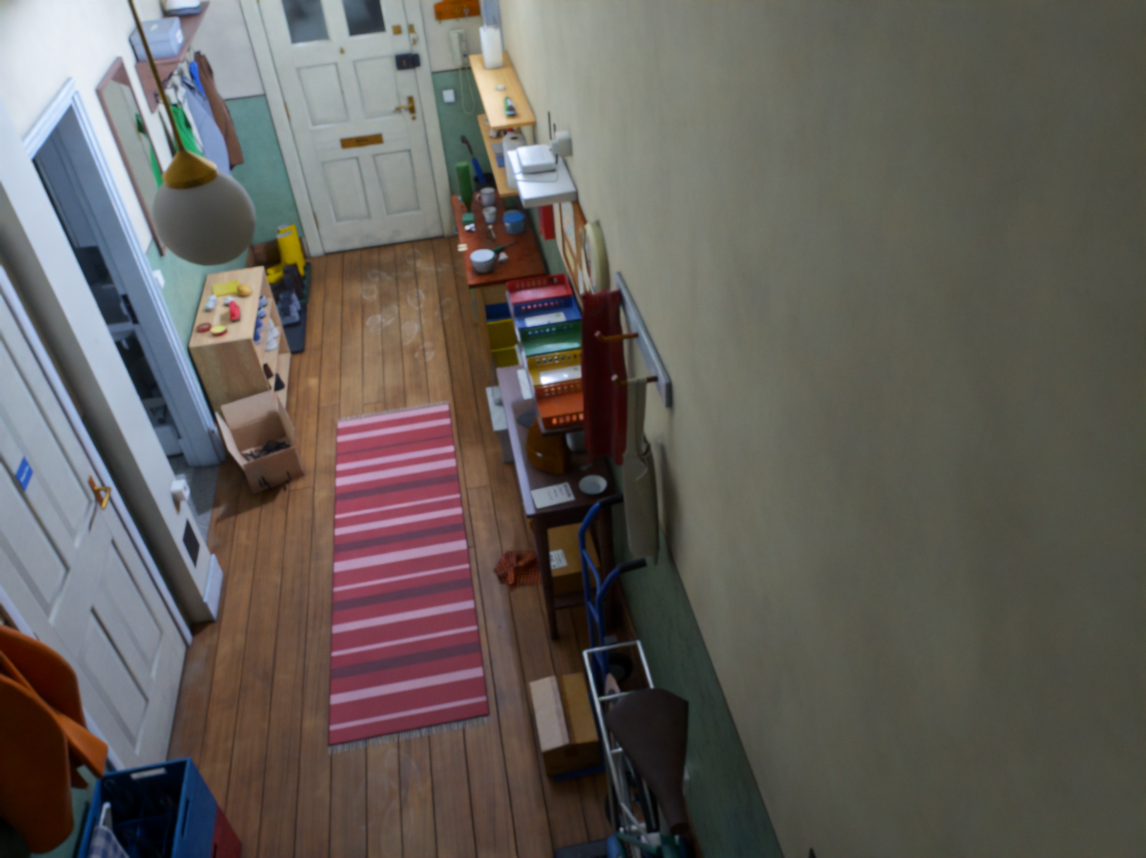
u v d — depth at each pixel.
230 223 1.876
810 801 1.757
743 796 2.335
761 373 1.612
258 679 4.048
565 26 3.048
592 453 3.118
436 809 3.514
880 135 1.040
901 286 1.052
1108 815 0.833
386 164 6.796
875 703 1.345
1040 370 0.822
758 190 1.469
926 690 1.167
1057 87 0.737
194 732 3.861
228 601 4.418
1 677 2.339
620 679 3.845
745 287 1.620
